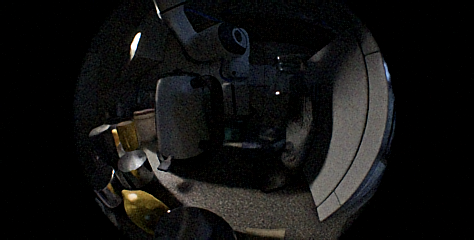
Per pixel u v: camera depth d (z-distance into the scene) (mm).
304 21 141
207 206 97
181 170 162
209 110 525
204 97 519
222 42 154
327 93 97
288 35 264
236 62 236
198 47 178
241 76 252
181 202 93
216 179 161
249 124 466
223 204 104
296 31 217
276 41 341
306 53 311
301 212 64
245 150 272
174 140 162
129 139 167
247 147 290
